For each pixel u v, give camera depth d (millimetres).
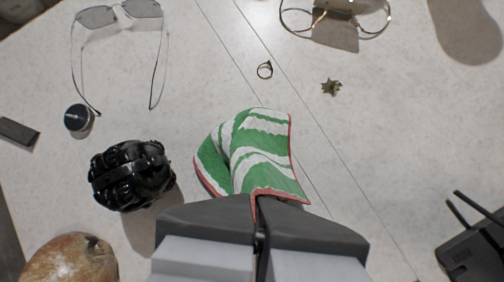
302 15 241
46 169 245
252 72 237
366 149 213
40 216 237
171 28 255
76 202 235
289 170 207
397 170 207
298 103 227
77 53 264
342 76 226
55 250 186
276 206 78
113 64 256
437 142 207
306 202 179
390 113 216
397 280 193
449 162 203
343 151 215
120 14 266
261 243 60
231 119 217
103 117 247
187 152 231
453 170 202
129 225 225
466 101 210
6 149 255
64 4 278
